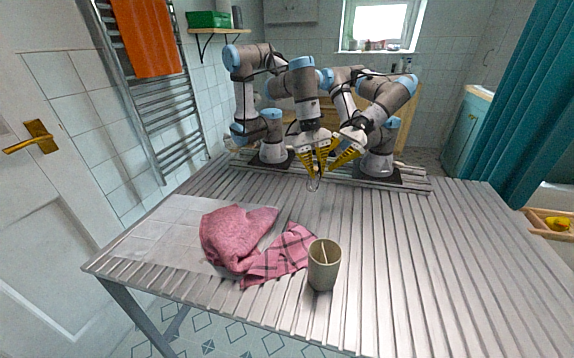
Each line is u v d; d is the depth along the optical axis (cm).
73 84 91.0
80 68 92.6
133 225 71.7
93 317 95.4
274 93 60.1
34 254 73.6
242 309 49.0
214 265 58.6
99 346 98.7
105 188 109.1
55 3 82.4
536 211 101.5
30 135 67.3
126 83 103.3
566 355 41.2
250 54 68.8
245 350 106.3
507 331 44.6
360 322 47.6
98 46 97.8
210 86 179.0
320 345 44.5
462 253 60.6
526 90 87.6
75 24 89.0
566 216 99.2
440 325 46.8
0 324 67.4
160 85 132.3
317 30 251.4
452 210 75.7
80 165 81.0
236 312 49.7
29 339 74.7
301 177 93.1
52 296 80.2
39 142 69.2
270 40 269.1
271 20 240.7
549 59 79.8
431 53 236.6
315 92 53.8
